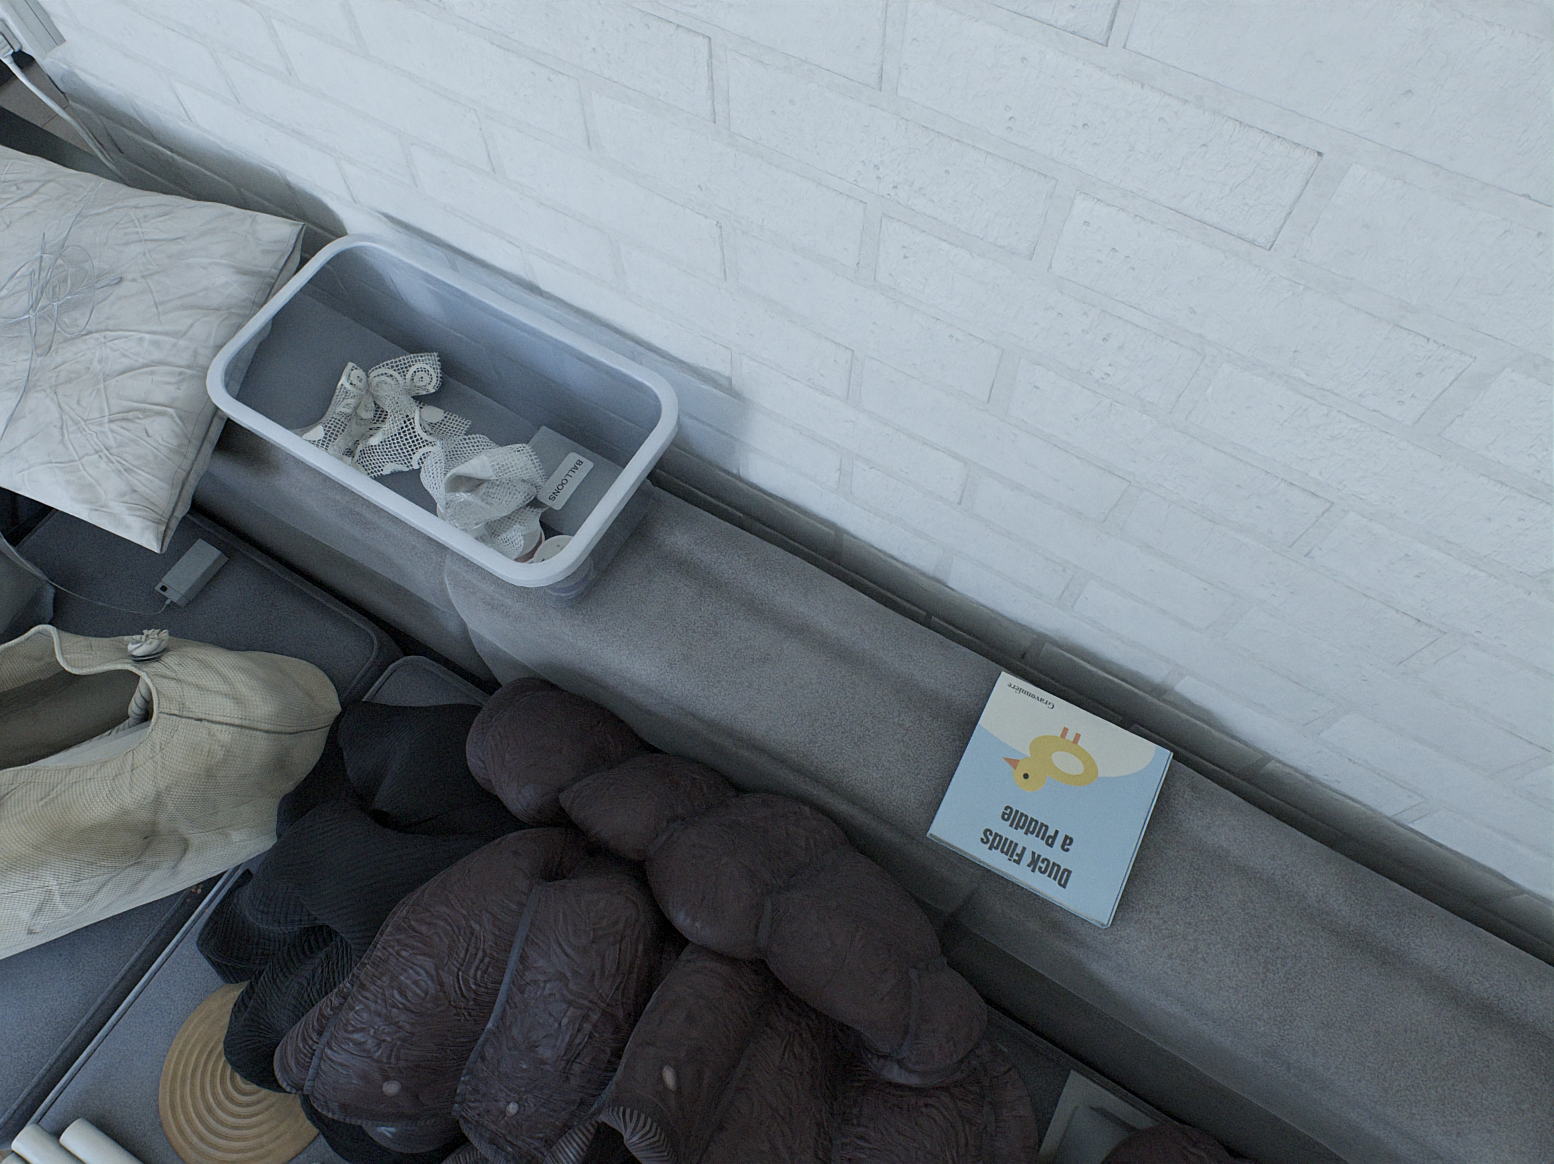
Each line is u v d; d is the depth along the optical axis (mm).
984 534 904
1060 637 980
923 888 960
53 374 1003
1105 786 890
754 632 976
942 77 549
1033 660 1057
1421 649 714
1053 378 694
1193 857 886
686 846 852
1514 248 459
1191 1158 832
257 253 1046
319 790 1058
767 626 980
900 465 888
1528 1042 826
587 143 763
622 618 985
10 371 1014
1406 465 590
